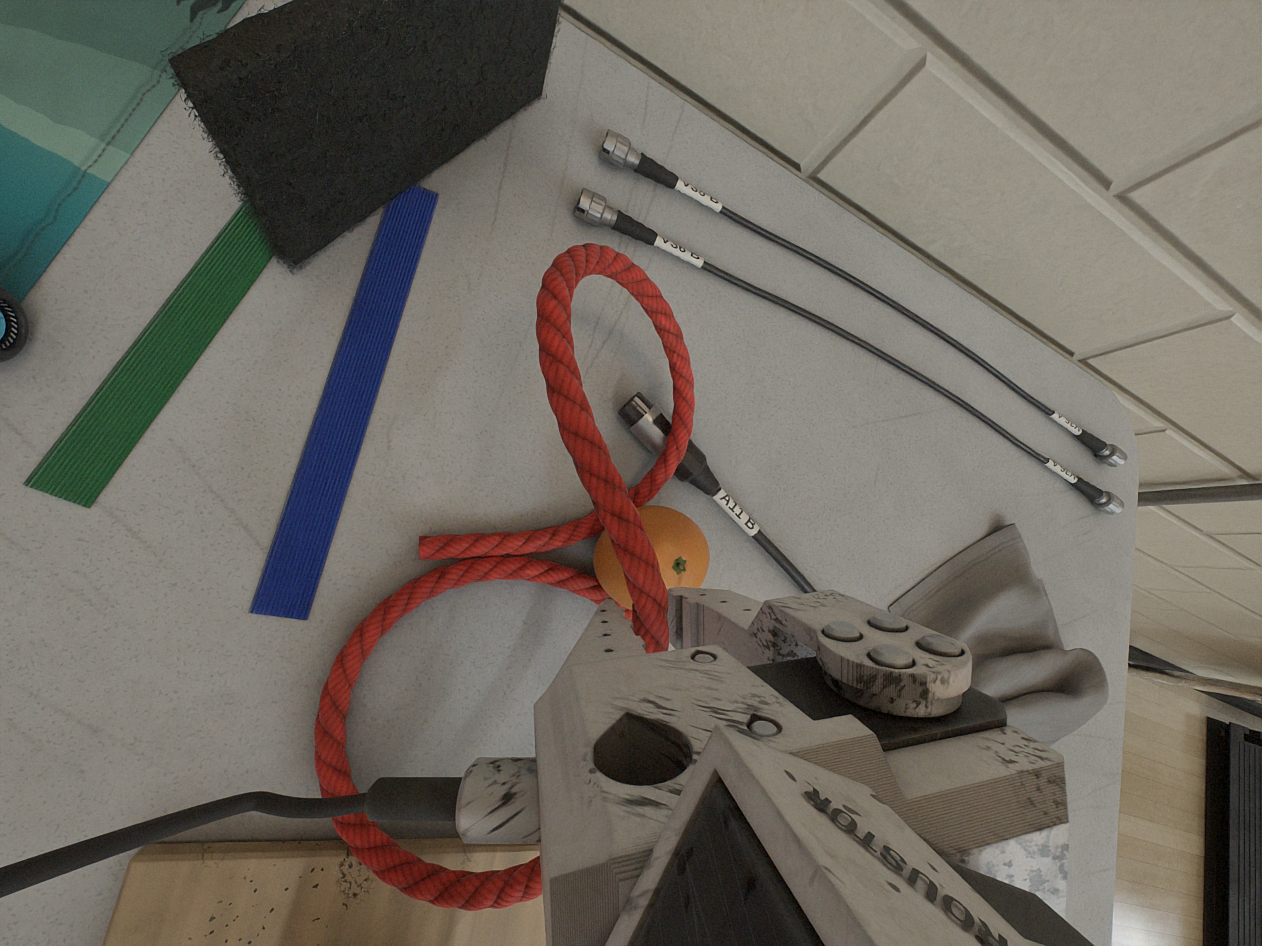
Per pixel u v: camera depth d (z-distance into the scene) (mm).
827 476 294
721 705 68
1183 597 904
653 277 271
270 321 204
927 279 349
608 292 260
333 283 214
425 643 208
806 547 282
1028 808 58
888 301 327
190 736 178
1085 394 396
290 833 184
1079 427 388
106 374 183
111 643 174
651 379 262
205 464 190
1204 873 1524
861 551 296
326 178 184
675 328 218
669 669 78
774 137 334
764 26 276
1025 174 306
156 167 198
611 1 288
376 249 222
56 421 177
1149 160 278
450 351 228
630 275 191
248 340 201
